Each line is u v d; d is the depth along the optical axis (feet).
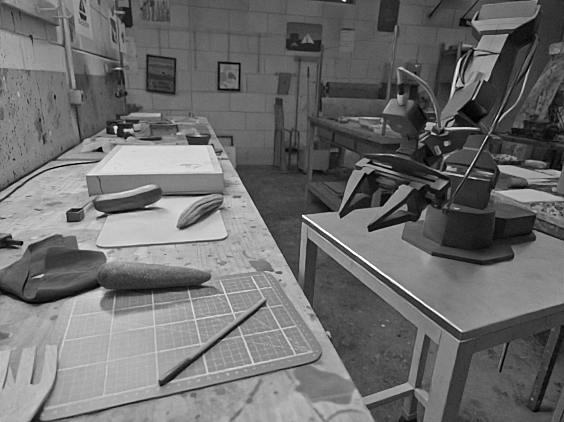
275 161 18.005
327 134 11.060
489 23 2.178
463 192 2.392
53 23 4.598
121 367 1.305
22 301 1.673
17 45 3.716
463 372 1.689
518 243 2.547
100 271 1.706
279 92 16.674
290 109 17.371
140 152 4.060
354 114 11.767
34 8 4.007
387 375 5.165
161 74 15.521
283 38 16.306
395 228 2.734
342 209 1.772
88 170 4.043
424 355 3.949
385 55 17.589
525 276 2.094
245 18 15.708
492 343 1.718
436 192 1.602
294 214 11.412
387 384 5.008
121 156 3.814
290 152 17.729
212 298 1.741
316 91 17.123
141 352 1.380
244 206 3.077
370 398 3.912
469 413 4.609
